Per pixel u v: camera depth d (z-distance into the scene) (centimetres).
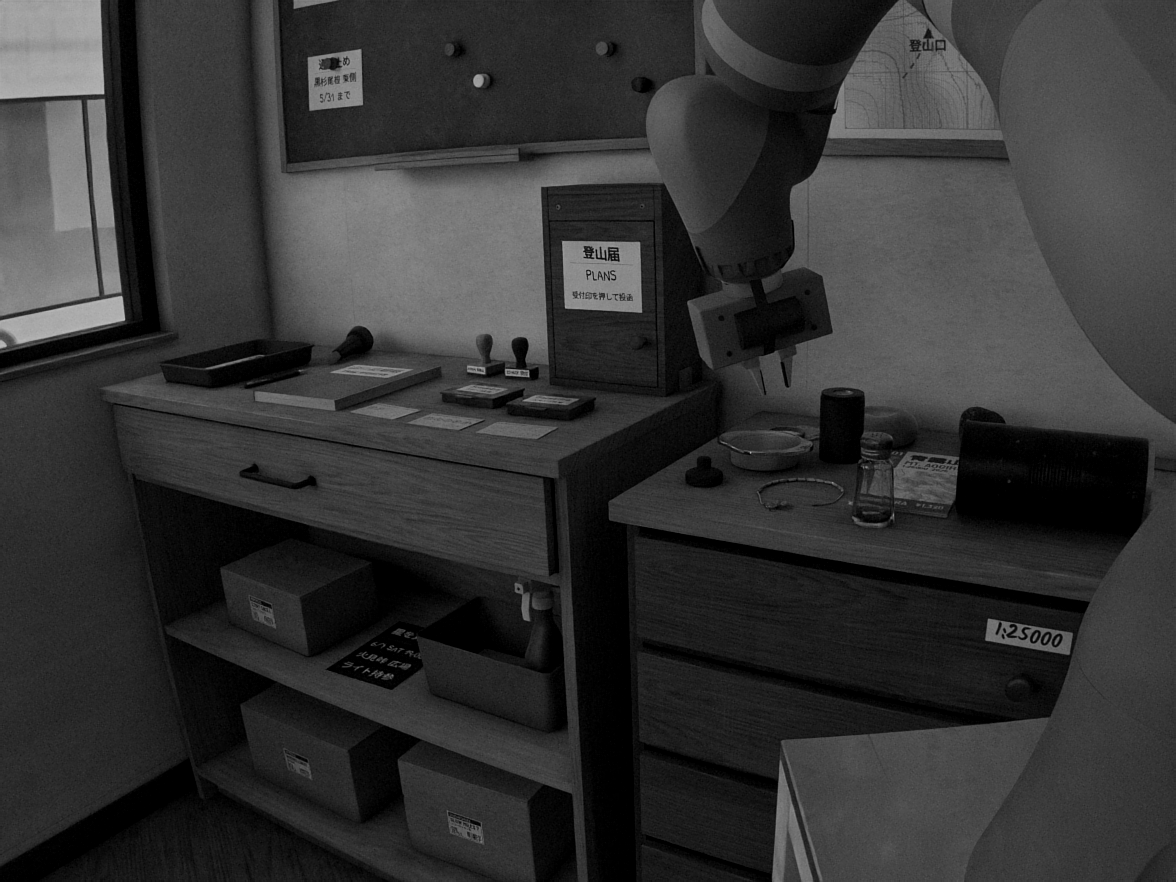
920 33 119.3
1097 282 32.2
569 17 144.1
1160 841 36.2
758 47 71.3
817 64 71.8
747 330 96.5
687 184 90.6
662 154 91.1
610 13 140.4
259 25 180.7
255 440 140.5
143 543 170.4
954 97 119.4
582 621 121.3
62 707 163.0
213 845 172.7
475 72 155.6
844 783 59.8
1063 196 33.5
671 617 109.3
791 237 95.4
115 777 174.1
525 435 120.6
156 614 175.0
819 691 102.5
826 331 100.0
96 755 170.1
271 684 201.5
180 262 177.5
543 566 117.2
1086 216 32.1
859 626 97.4
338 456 131.4
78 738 166.3
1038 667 88.2
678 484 113.5
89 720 168.4
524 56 150.1
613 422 125.8
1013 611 88.3
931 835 53.9
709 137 87.0
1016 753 61.2
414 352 180.3
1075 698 42.3
